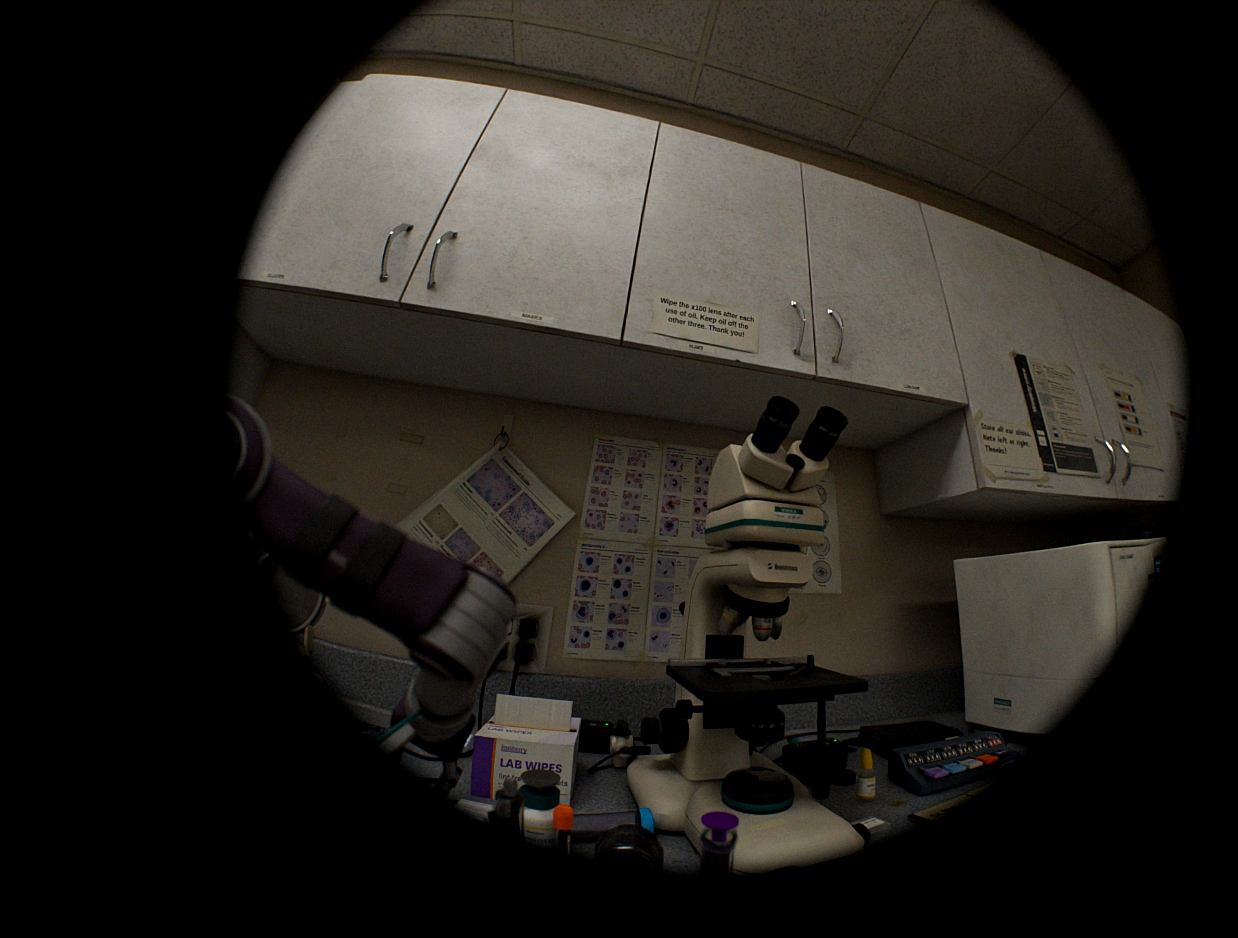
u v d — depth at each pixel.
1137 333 1.162
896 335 0.828
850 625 0.899
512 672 0.694
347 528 0.177
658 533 0.872
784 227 0.866
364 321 0.640
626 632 0.782
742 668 0.467
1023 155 1.483
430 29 1.160
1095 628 0.529
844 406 0.848
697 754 0.480
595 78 1.362
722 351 0.704
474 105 0.787
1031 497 0.812
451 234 0.643
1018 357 0.911
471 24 1.167
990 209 1.749
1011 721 0.614
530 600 0.762
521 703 0.502
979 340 0.895
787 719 0.770
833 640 0.876
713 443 0.986
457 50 1.245
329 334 0.682
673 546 0.869
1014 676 0.641
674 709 0.515
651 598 0.818
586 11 1.158
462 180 0.706
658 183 0.822
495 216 0.693
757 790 0.374
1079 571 0.582
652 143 0.867
